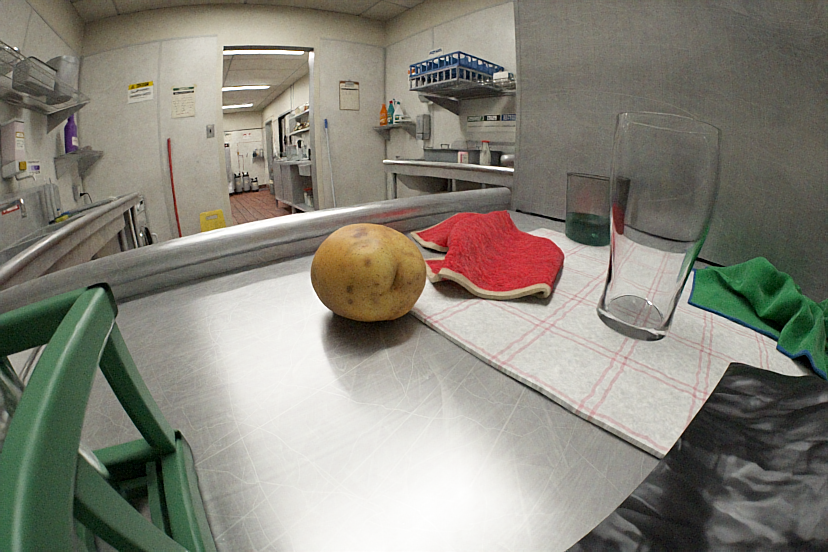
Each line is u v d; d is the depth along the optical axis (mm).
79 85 1175
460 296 250
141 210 1808
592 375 151
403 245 200
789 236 200
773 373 91
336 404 144
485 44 1948
